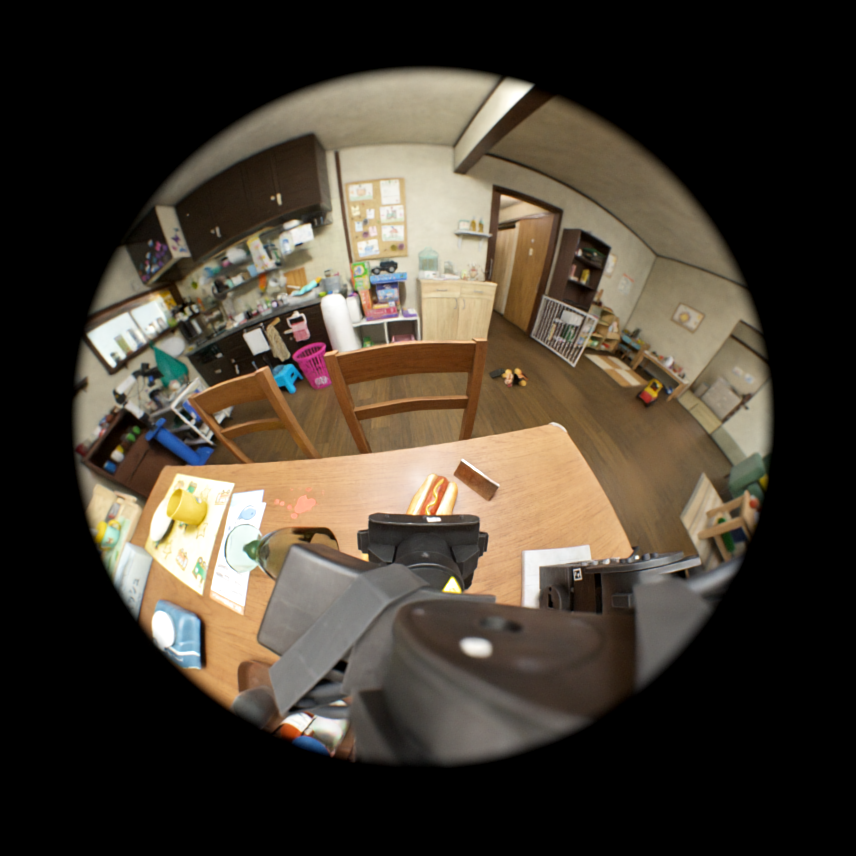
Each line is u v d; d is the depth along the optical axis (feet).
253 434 4.042
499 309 11.449
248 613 0.366
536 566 0.575
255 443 3.819
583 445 3.574
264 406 4.899
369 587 0.180
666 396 5.180
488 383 5.312
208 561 0.469
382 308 5.292
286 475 0.953
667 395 5.257
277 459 3.513
